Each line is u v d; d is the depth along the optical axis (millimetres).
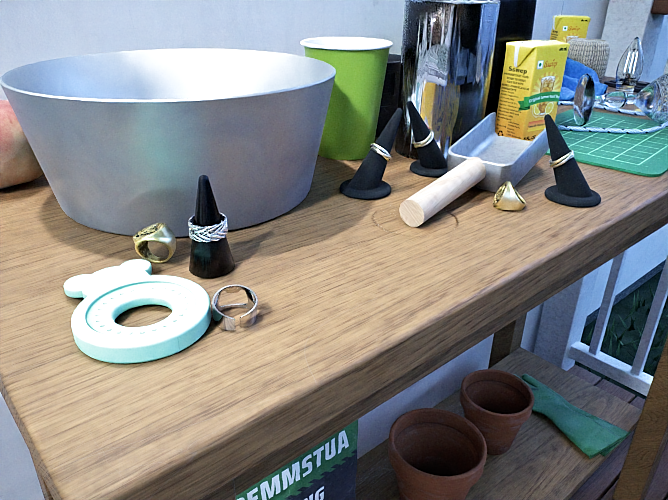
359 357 277
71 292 315
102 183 370
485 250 385
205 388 254
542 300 492
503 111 608
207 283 339
